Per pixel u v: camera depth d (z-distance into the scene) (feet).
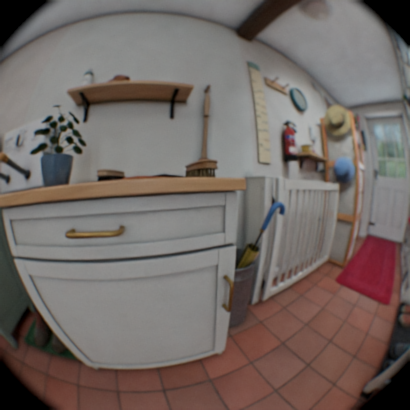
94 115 1.637
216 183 0.967
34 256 0.563
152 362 1.061
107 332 0.849
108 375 0.780
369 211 4.570
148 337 1.008
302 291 2.709
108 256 0.815
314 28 1.173
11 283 0.780
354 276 2.491
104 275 0.811
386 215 3.744
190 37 1.874
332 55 1.873
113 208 0.803
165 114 2.066
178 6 1.257
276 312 2.279
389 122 2.567
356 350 0.622
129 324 0.929
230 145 2.550
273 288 2.621
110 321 0.861
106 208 0.786
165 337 1.076
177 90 1.735
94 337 0.793
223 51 2.198
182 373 1.137
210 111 2.326
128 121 1.874
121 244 0.854
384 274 1.842
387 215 3.670
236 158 2.627
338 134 2.960
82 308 0.759
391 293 1.099
